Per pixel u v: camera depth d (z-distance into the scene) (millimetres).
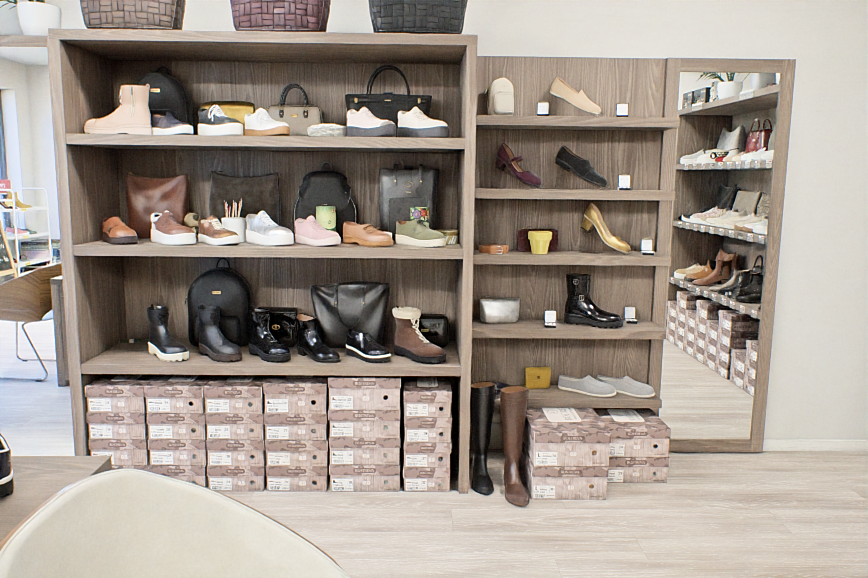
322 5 2745
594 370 3437
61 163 2782
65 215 2813
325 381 2979
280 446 2976
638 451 3118
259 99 3218
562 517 2813
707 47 3242
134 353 3093
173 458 2986
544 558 2509
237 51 2936
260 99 3218
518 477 3001
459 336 3064
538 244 3169
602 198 3089
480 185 3296
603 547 2588
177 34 2717
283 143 2787
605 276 3369
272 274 3339
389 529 2702
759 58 3253
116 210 3242
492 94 3126
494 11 3205
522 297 3378
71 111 2814
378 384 2947
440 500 2949
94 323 3031
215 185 3153
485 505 2909
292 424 2970
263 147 2900
